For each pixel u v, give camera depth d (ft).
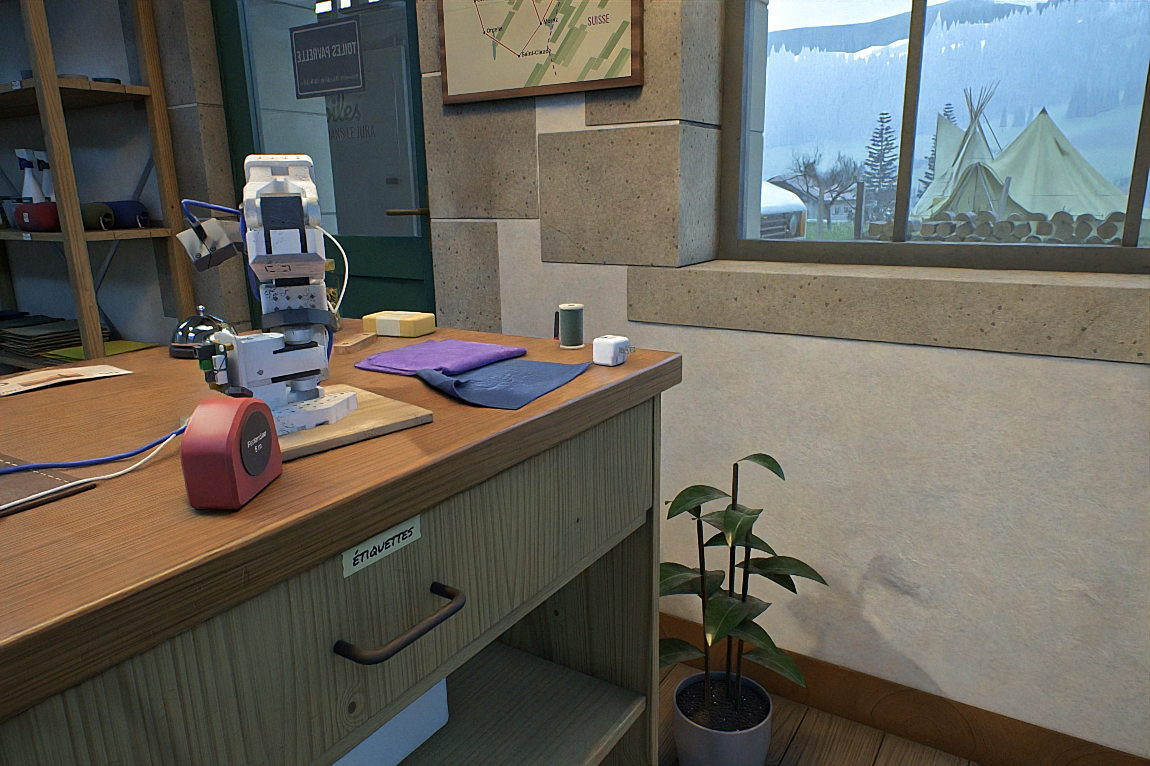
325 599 1.774
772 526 5.439
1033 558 4.569
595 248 5.707
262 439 1.725
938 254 5.139
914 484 4.846
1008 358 4.407
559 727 3.280
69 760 1.331
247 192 1.875
